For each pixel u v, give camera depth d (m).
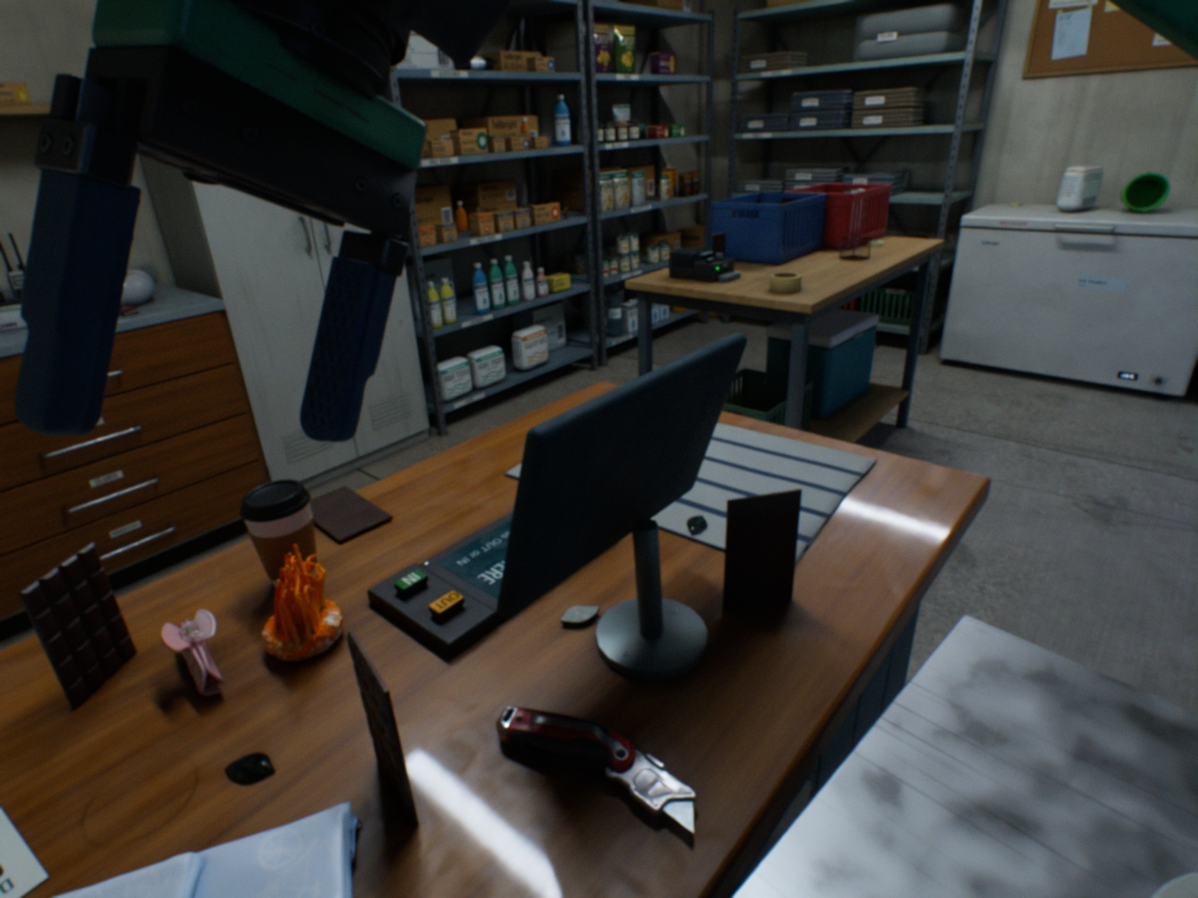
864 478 0.869
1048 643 1.899
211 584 0.730
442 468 0.955
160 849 0.457
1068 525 2.419
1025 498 2.598
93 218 0.147
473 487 0.899
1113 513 2.475
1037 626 1.963
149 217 2.638
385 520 0.825
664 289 2.351
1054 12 3.611
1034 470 2.791
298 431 2.837
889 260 2.553
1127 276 3.270
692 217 5.390
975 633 0.555
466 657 0.610
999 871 0.383
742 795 0.472
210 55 0.151
